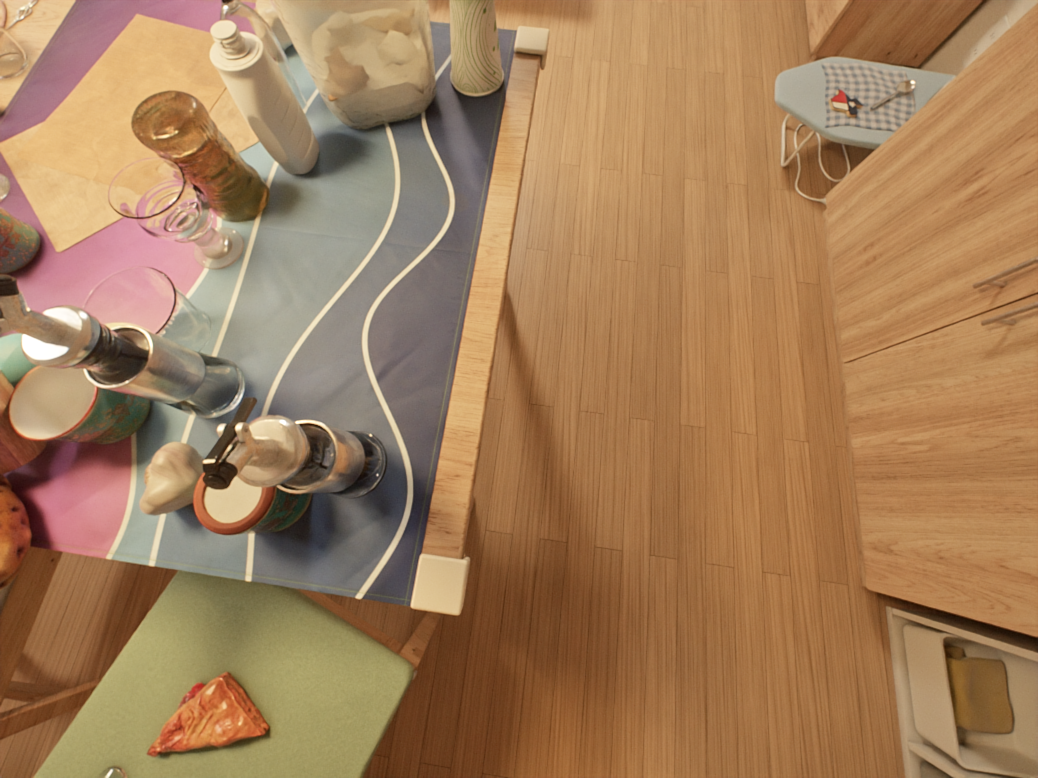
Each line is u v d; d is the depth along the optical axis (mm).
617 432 1130
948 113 911
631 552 1041
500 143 540
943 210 892
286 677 587
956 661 898
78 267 482
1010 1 1172
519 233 1316
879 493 952
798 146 1424
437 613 882
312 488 298
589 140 1427
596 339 1210
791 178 1384
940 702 873
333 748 565
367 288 476
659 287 1261
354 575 388
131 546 394
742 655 976
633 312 1236
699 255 1295
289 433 260
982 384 771
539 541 1048
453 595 376
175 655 595
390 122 548
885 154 1066
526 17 1604
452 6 476
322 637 606
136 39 590
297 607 618
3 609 642
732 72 1524
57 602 1002
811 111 1210
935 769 874
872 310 1041
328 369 447
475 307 470
